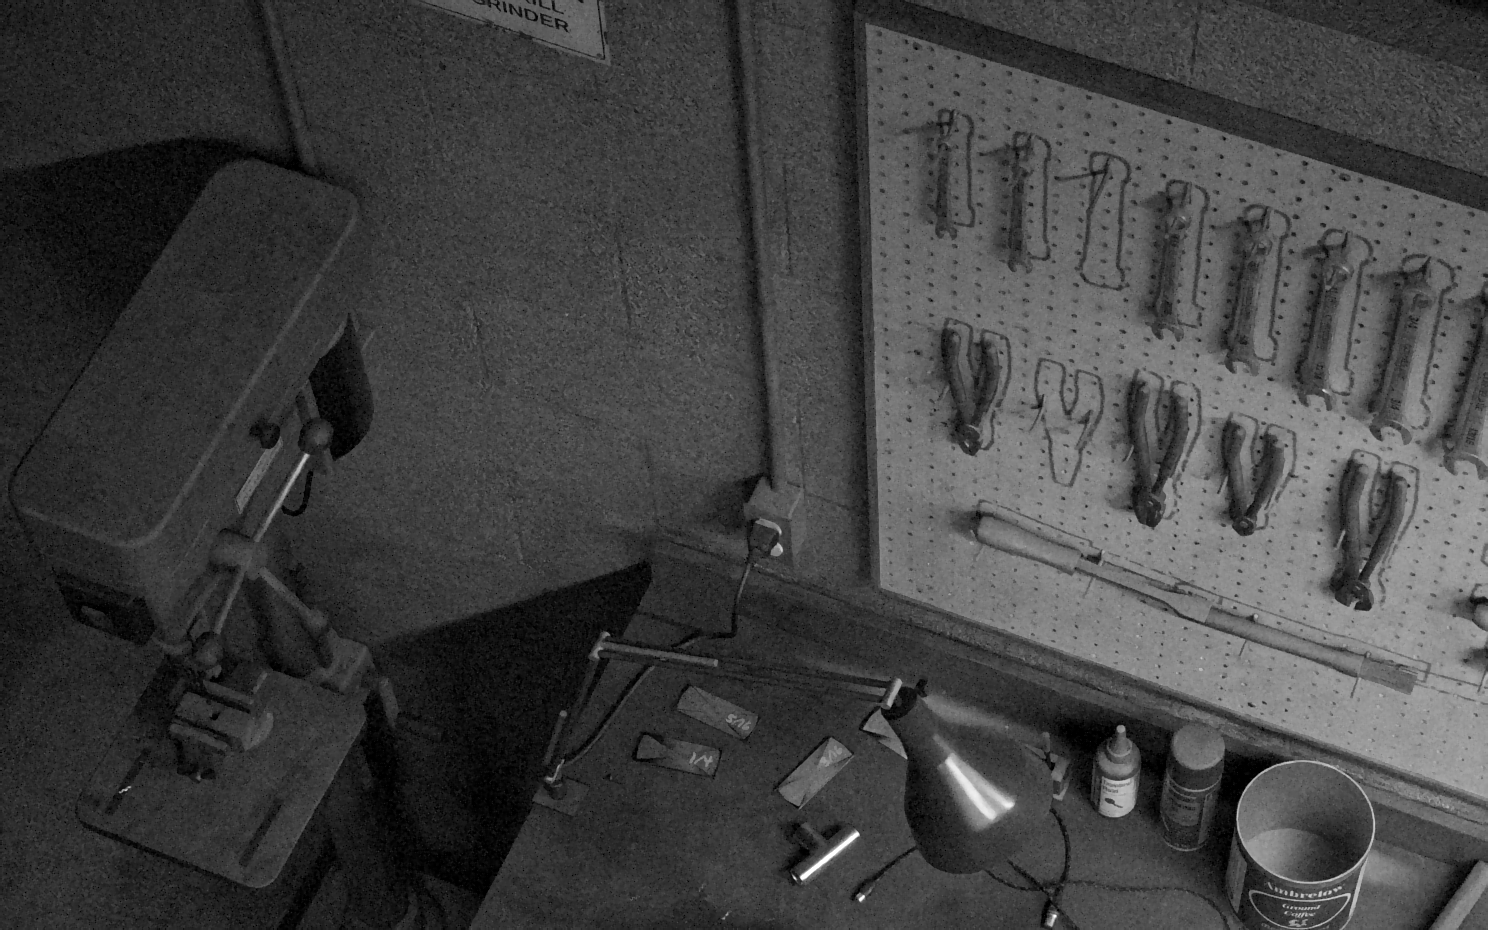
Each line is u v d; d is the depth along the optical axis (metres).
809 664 3.826
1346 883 3.504
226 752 3.680
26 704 4.854
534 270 3.488
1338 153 2.755
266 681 3.765
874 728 3.772
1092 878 3.668
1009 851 3.255
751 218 3.206
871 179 3.057
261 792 3.749
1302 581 3.334
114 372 3.305
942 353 3.253
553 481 3.869
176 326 3.335
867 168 3.039
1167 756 3.555
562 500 3.901
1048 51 2.823
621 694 3.809
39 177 3.763
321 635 3.539
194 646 3.276
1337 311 2.889
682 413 3.613
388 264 3.604
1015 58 2.819
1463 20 2.672
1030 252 3.051
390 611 4.366
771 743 3.770
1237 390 3.100
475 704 4.506
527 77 3.194
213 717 3.723
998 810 3.238
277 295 3.353
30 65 3.561
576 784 3.739
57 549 3.257
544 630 4.220
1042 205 2.982
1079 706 3.708
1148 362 3.121
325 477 4.109
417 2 3.158
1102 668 3.645
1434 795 3.640
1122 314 3.079
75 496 3.224
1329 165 2.771
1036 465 3.356
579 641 4.204
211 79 3.433
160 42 3.413
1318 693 3.506
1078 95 2.829
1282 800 3.628
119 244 3.818
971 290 3.141
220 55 3.386
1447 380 2.954
